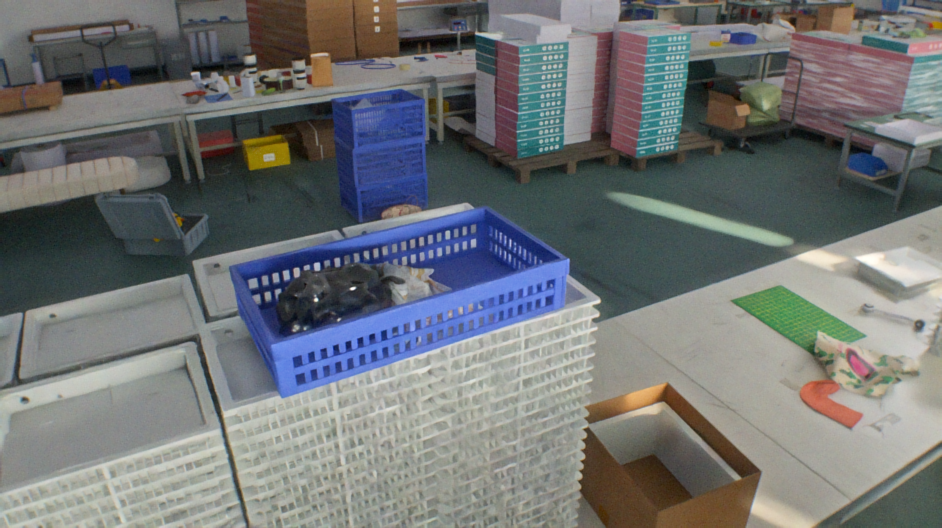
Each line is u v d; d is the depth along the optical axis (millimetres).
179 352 1244
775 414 2120
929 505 2630
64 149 6265
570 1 9549
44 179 4952
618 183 5977
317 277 1166
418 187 5563
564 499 1572
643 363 2385
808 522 1725
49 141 5722
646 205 5524
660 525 1508
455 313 1178
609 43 6572
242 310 1261
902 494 2694
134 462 1007
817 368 2332
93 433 1069
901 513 2604
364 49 8231
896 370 2272
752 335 2529
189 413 1117
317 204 5612
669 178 6085
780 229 5087
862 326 2567
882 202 5567
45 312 1434
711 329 2572
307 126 6638
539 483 1487
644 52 5803
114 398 1174
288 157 6504
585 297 1351
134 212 4454
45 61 9900
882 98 6313
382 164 5161
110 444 1047
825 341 2312
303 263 1307
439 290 1323
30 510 968
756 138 7187
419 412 1233
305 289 1134
